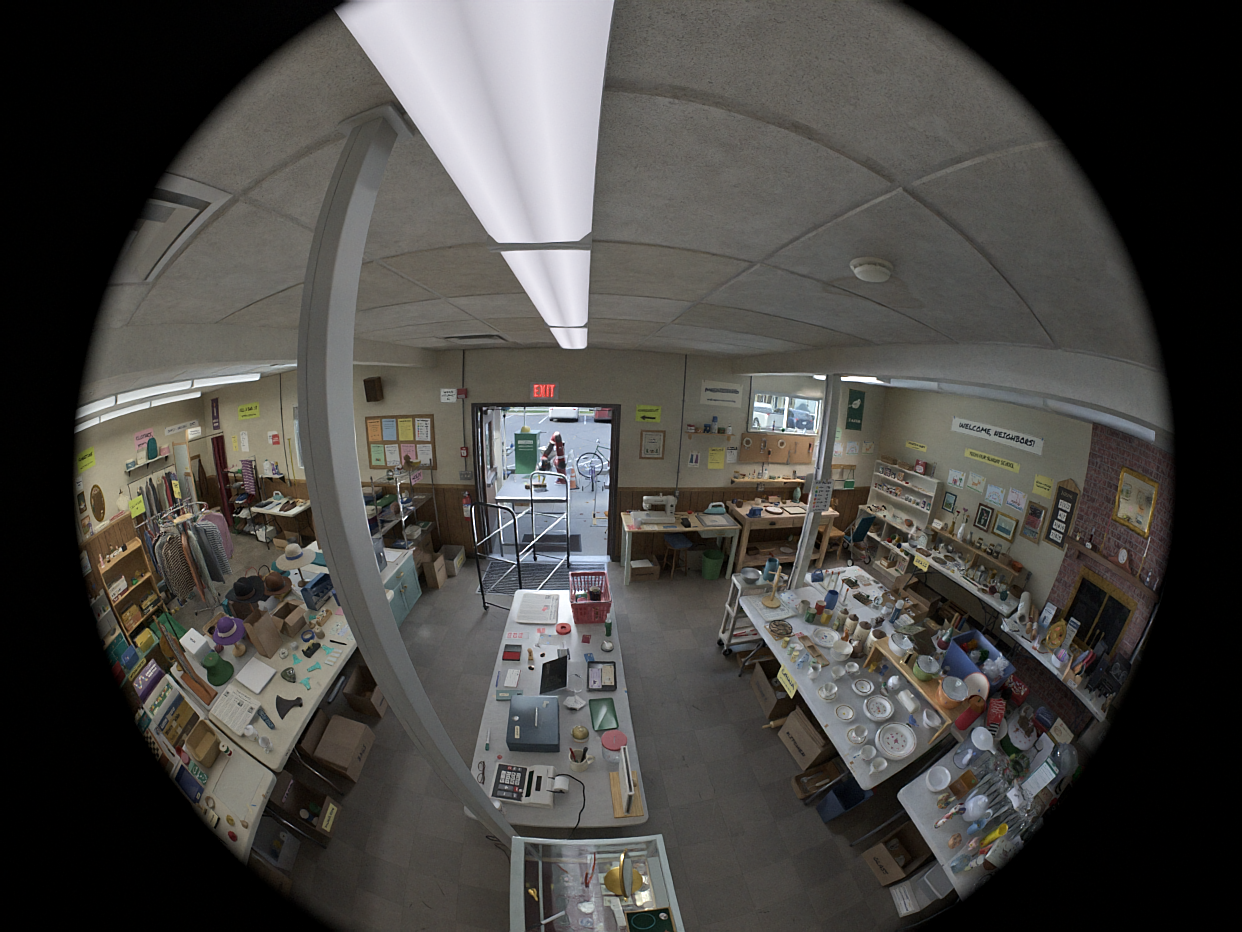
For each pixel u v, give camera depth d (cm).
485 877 70.1
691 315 176.9
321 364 28.3
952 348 109.5
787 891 57.0
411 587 300.3
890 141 20.7
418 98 15.0
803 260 78.1
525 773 101.0
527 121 24.2
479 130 24.2
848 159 29.7
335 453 32.2
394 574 267.7
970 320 72.6
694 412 408.4
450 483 395.8
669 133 34.4
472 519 292.3
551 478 517.9
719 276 106.4
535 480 503.1
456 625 290.9
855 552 461.9
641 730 196.6
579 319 163.7
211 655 69.6
